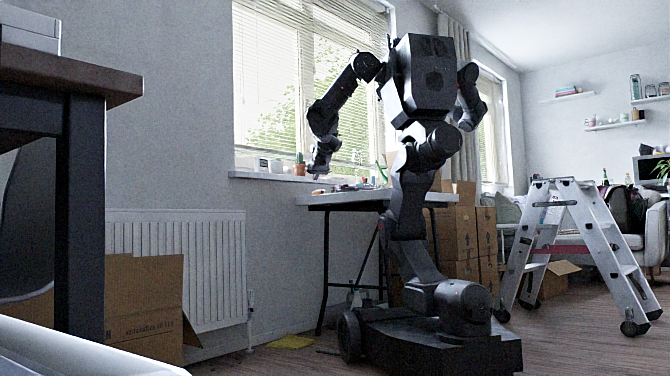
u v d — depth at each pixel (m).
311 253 2.596
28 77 0.458
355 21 3.269
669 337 2.073
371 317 1.872
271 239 2.371
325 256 2.410
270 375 1.756
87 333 0.494
